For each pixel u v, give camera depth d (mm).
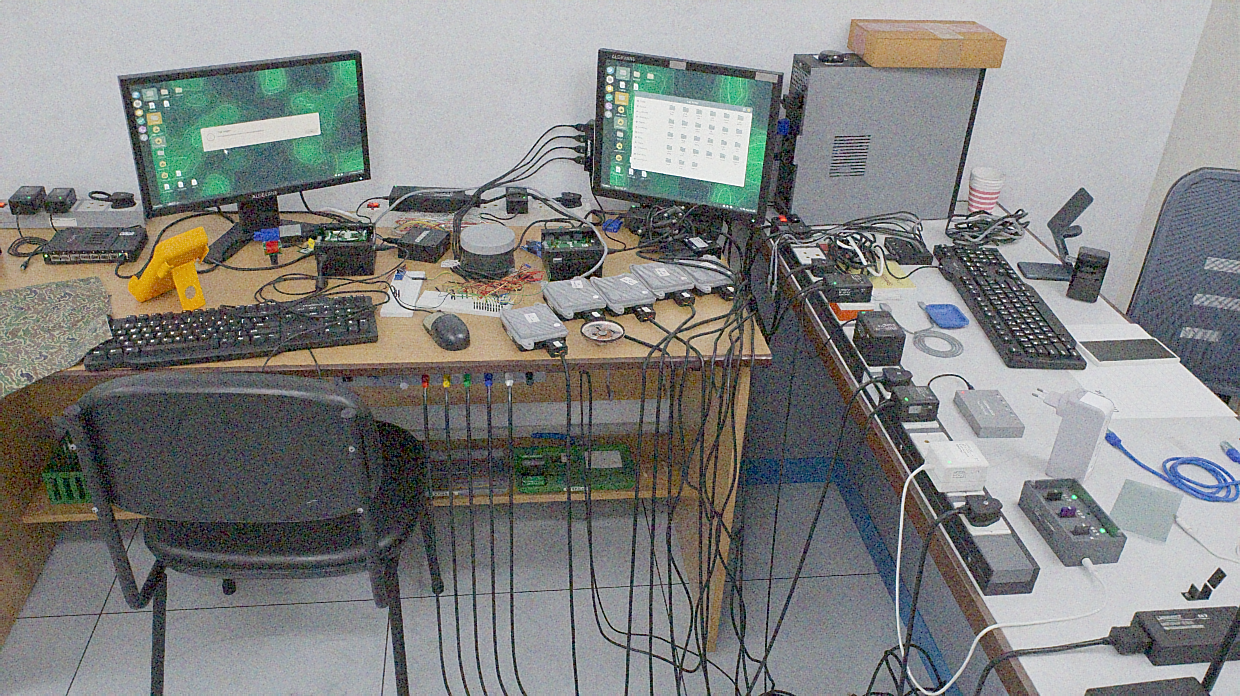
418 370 1693
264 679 2057
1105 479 1466
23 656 2078
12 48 1976
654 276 1933
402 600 2261
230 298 1847
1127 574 1295
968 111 2140
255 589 2269
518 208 2118
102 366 1621
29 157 2083
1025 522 1375
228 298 1847
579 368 1729
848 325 1737
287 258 1996
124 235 1986
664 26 2106
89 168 2109
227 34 2010
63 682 2027
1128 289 3000
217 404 1438
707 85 2017
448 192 2137
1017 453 1511
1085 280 1926
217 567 1707
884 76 2058
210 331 1694
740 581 1926
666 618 2252
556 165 2228
